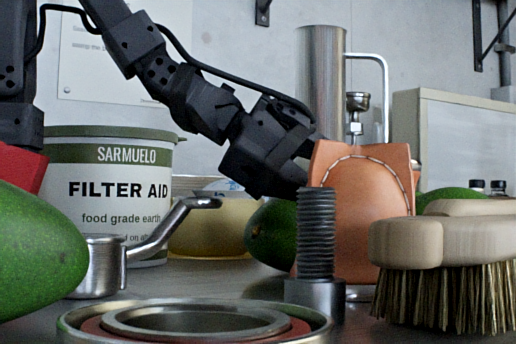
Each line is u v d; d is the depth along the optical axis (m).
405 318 0.308
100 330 0.197
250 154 0.435
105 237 0.368
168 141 0.561
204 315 0.238
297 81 0.655
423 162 1.002
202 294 0.401
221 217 0.622
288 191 0.450
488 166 1.105
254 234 0.471
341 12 1.090
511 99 1.283
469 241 0.271
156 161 0.551
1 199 0.258
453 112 1.053
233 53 0.965
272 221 0.472
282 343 0.178
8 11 0.418
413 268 0.262
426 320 0.293
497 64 1.342
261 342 0.176
